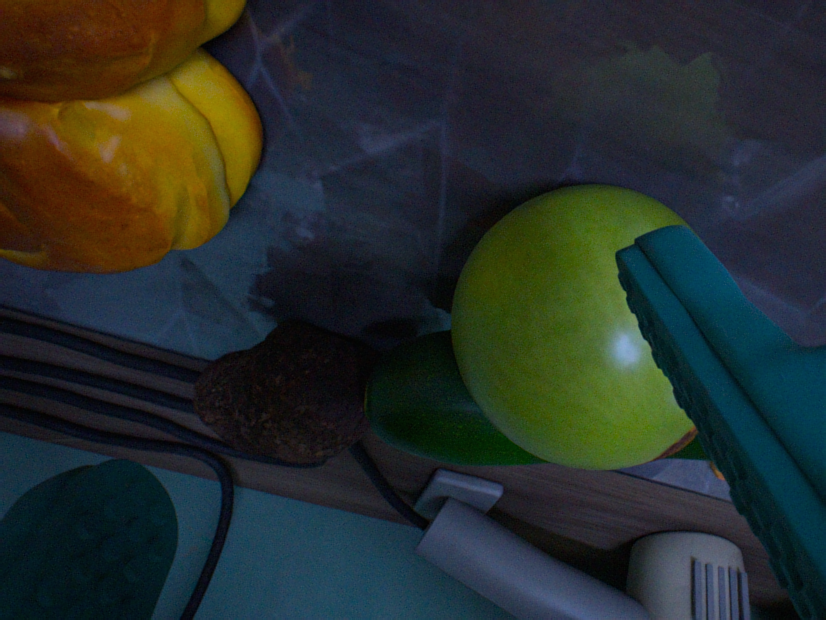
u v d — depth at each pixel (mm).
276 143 201
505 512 394
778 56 169
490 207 214
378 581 398
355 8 167
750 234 215
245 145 180
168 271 249
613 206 167
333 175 208
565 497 373
